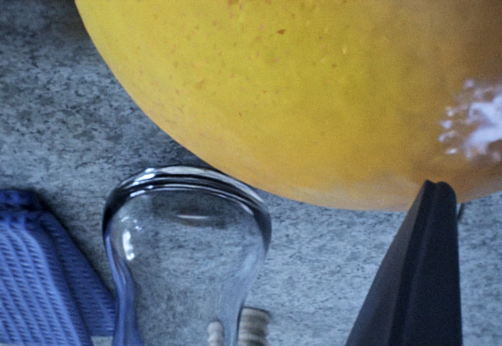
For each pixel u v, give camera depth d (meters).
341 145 0.169
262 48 0.162
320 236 0.455
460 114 0.163
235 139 0.177
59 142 0.404
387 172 0.173
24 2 0.332
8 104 0.383
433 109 0.162
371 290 0.116
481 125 0.165
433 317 0.096
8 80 0.370
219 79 0.169
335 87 0.162
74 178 0.427
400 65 0.158
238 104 0.170
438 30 0.155
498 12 0.155
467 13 0.154
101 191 0.434
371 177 0.174
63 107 0.383
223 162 0.187
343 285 0.496
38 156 0.414
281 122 0.169
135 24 0.174
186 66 0.171
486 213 0.428
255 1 0.159
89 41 0.348
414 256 0.103
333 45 0.158
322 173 0.176
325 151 0.171
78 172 0.422
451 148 0.168
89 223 0.460
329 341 0.557
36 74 0.366
